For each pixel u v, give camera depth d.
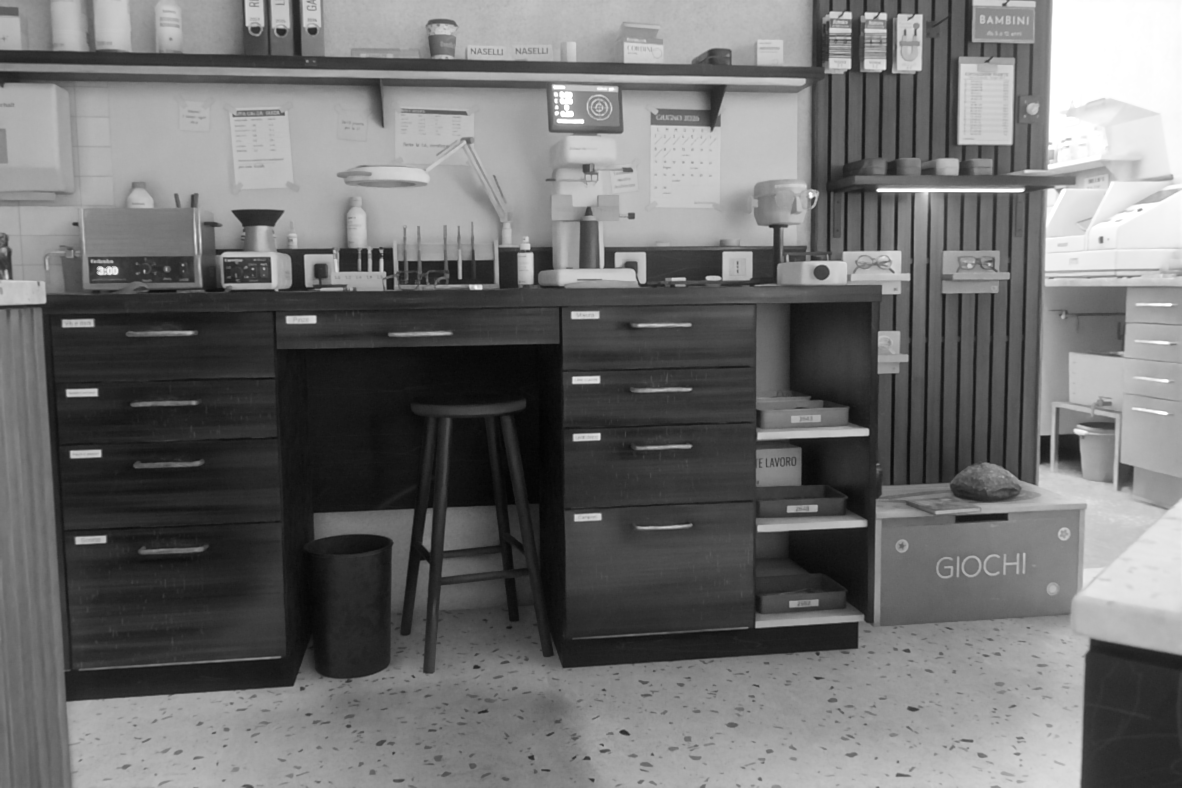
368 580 2.432
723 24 2.923
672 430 2.412
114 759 2.040
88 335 2.199
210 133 2.733
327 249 2.722
